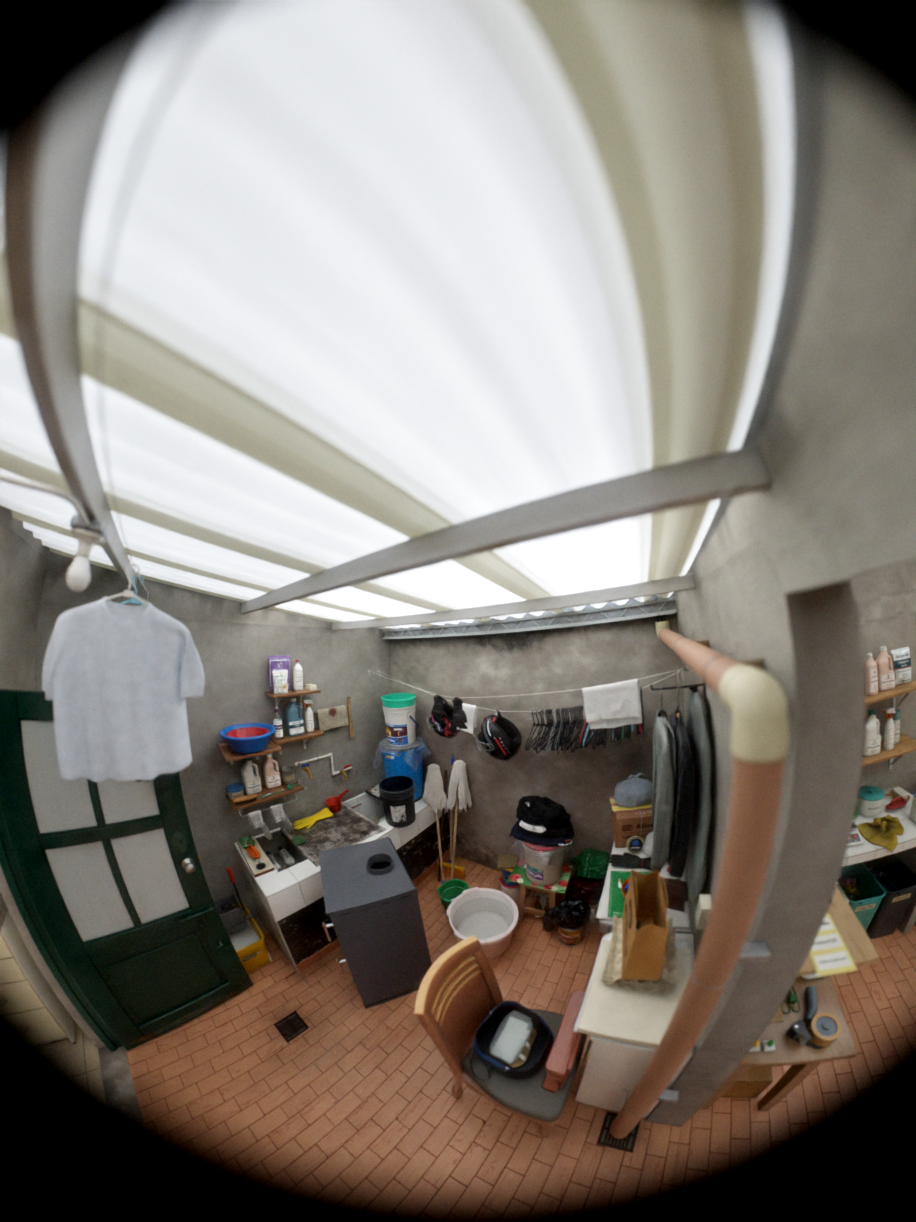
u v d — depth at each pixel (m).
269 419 0.356
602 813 1.498
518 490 0.566
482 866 1.817
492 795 1.958
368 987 0.544
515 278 0.197
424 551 0.692
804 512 0.245
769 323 0.163
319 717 1.923
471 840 1.953
